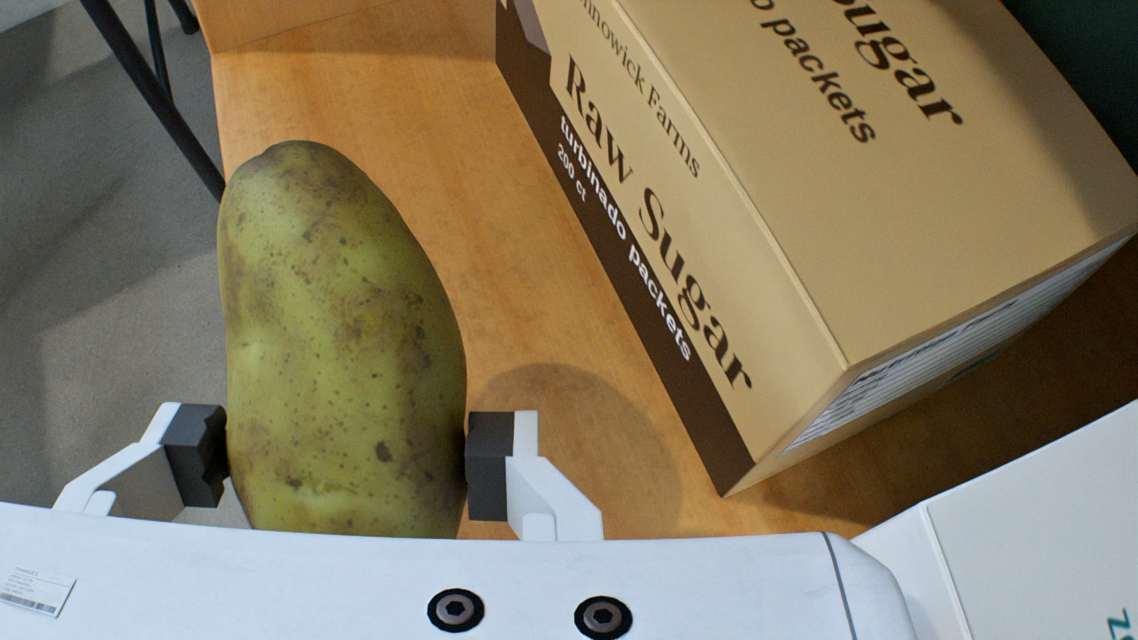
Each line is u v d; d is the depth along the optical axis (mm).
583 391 246
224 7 278
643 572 117
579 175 254
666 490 234
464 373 164
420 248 158
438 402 156
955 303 153
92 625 98
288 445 147
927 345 162
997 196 167
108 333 816
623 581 115
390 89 291
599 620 108
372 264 147
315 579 112
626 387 247
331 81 292
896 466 243
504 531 225
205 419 158
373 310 146
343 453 146
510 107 291
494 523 226
